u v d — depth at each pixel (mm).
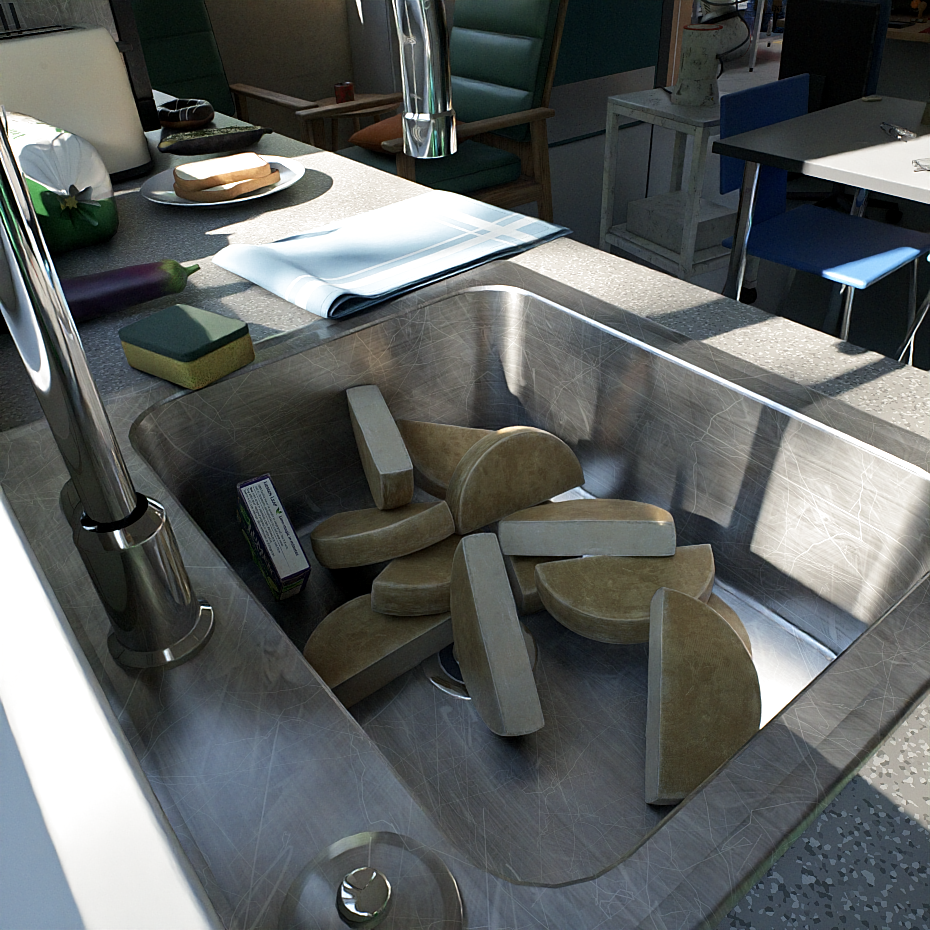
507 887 294
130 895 161
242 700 368
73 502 394
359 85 3794
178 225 928
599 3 4257
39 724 196
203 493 648
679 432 637
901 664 368
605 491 735
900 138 1776
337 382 689
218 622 409
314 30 3583
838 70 2851
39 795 180
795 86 2066
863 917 281
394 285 729
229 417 637
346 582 672
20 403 605
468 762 529
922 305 2012
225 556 685
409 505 645
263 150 1194
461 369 775
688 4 5239
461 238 837
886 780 324
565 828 488
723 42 2348
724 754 484
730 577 646
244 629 404
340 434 713
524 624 624
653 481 680
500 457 659
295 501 711
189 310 651
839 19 2766
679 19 5247
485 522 664
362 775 334
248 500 610
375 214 912
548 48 2647
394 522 606
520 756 531
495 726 522
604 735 541
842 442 524
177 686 376
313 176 1069
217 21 3309
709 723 492
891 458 502
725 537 636
